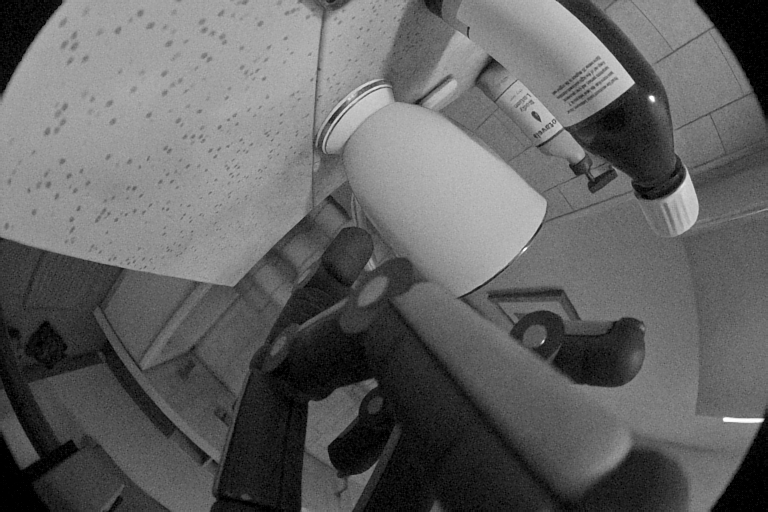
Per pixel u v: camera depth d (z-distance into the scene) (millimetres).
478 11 55
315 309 84
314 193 205
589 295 625
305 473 1493
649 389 571
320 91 92
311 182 177
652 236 344
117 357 1199
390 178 111
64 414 483
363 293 52
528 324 63
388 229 126
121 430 868
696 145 153
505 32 56
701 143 141
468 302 1360
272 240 211
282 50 56
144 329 1046
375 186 117
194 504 872
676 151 198
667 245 317
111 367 1163
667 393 480
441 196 106
